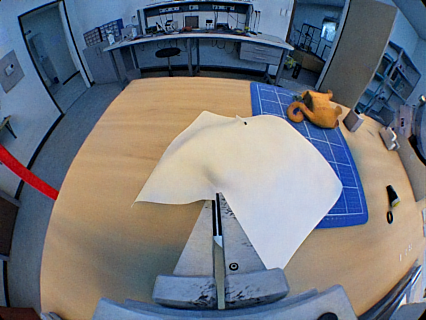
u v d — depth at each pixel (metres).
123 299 0.100
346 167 0.208
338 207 0.166
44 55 2.065
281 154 0.124
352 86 1.308
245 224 0.113
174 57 2.085
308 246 0.142
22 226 0.617
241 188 0.108
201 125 0.242
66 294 0.076
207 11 1.408
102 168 0.200
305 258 0.133
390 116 1.630
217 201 0.095
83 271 0.108
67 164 1.161
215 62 2.133
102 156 0.214
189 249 0.056
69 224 0.142
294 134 0.154
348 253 0.124
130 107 0.289
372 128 0.302
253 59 1.456
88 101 1.868
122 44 1.259
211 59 2.093
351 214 0.156
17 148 0.808
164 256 0.139
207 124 0.243
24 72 0.626
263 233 0.123
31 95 0.905
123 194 0.179
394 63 0.733
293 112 0.287
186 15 1.472
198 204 0.177
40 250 0.576
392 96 1.442
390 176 0.195
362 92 1.142
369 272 0.093
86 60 1.680
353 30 0.884
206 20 1.339
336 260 0.123
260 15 1.368
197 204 0.177
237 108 0.286
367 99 1.896
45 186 0.491
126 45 1.315
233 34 1.209
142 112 0.277
